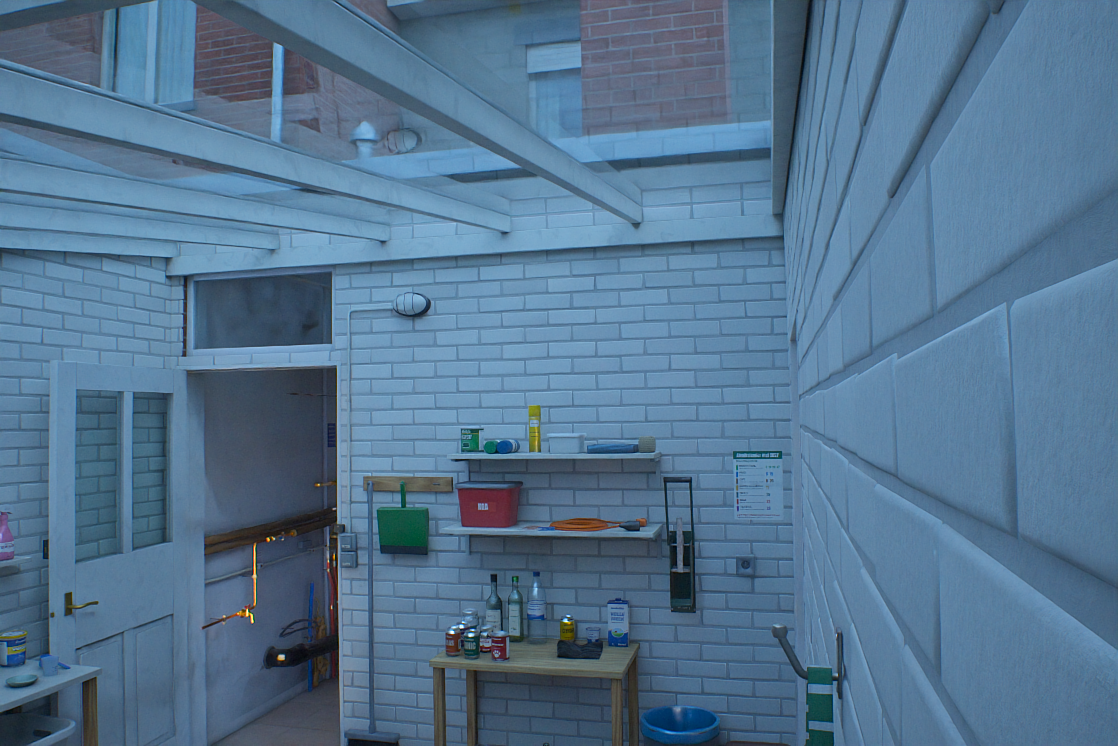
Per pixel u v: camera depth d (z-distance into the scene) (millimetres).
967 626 279
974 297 274
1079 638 176
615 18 4404
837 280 805
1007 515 233
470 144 7576
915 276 380
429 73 1447
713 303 3745
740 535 3664
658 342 3791
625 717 3741
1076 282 175
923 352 357
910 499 419
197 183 4384
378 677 4030
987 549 265
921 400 364
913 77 351
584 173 2654
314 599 5771
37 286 3581
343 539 4061
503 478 3935
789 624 3595
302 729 4889
